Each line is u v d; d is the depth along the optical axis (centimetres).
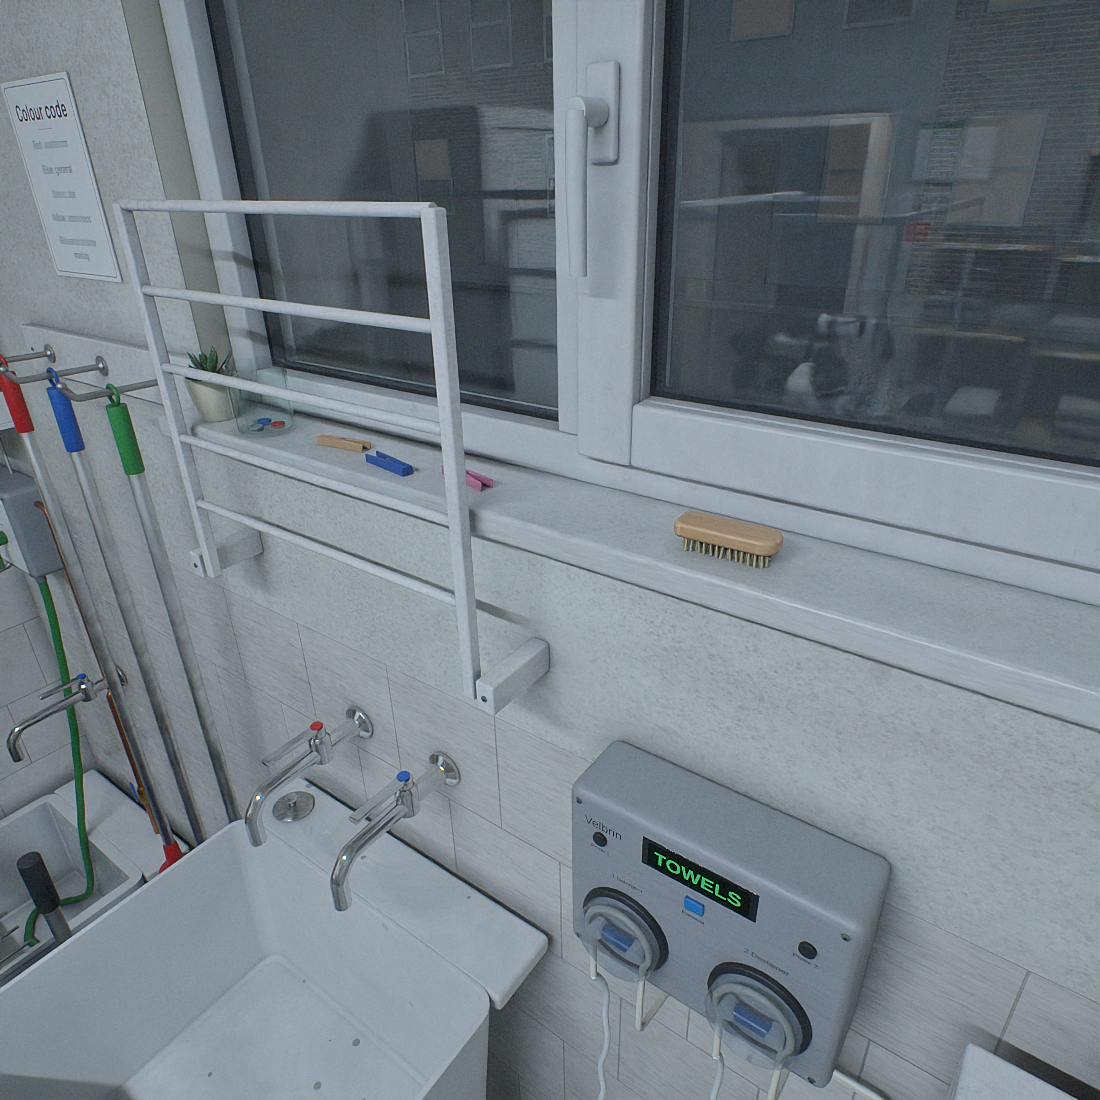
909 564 61.6
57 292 122.2
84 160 102.3
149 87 90.7
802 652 65.9
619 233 63.6
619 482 76.2
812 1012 68.7
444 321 62.9
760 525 62.6
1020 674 48.9
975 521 55.7
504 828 104.8
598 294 66.9
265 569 116.6
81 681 168.2
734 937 71.1
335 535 101.7
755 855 68.7
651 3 56.5
